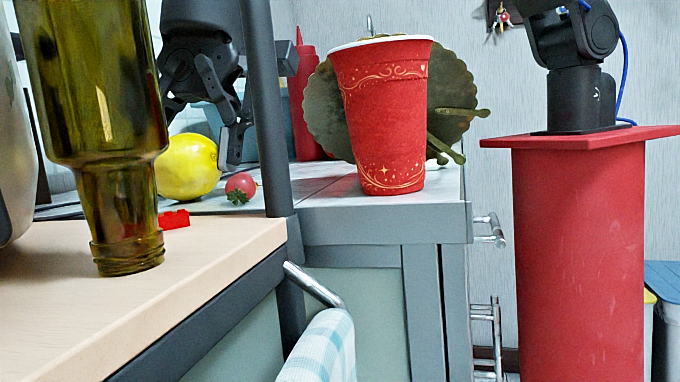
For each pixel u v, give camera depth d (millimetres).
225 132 372
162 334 163
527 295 614
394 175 310
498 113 1306
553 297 577
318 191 377
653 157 1219
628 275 551
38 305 165
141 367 152
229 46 380
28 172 220
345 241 298
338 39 1397
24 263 228
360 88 299
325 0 1387
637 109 1208
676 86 1176
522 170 588
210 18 368
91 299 165
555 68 582
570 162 535
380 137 304
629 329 562
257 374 360
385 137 303
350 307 326
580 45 538
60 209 409
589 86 556
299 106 658
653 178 1228
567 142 508
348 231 296
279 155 273
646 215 1248
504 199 1345
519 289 636
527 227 594
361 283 320
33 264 224
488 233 1376
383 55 286
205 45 386
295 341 291
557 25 573
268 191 276
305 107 407
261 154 274
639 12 1169
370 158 313
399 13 1332
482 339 1443
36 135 446
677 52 1162
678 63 1166
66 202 455
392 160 307
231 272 210
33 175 229
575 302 562
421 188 325
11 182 203
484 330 1436
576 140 498
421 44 293
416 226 283
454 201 274
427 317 302
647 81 1191
